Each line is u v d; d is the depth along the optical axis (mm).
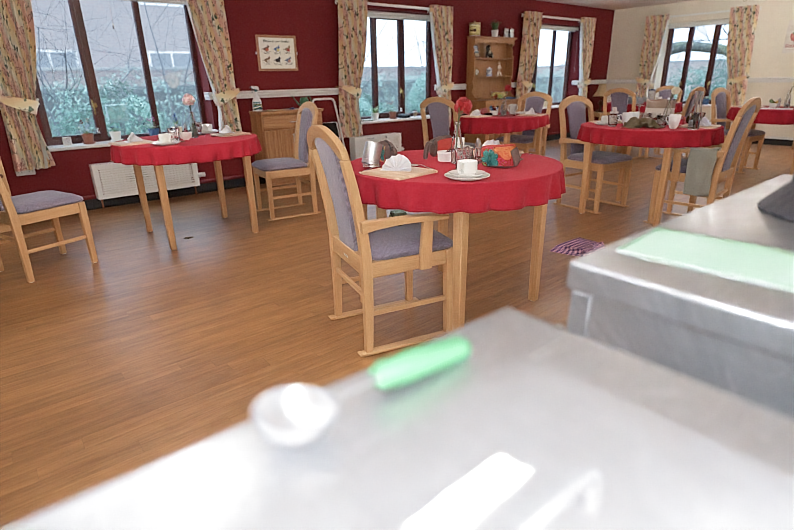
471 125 5244
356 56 6273
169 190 5416
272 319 2574
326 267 3277
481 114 5563
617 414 375
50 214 3162
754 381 522
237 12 5385
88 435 1745
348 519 286
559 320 2493
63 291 2988
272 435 331
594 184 5592
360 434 370
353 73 6329
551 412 373
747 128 3770
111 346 2342
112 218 4622
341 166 1912
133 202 5208
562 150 4564
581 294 666
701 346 556
